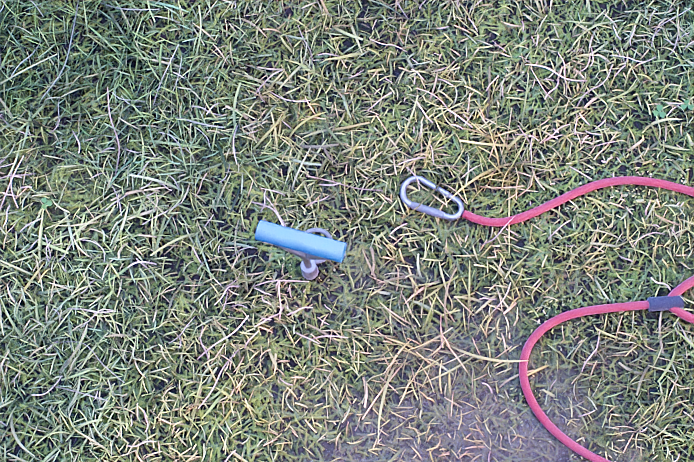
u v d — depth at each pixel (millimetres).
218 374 1765
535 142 1800
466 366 1756
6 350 1777
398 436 1742
